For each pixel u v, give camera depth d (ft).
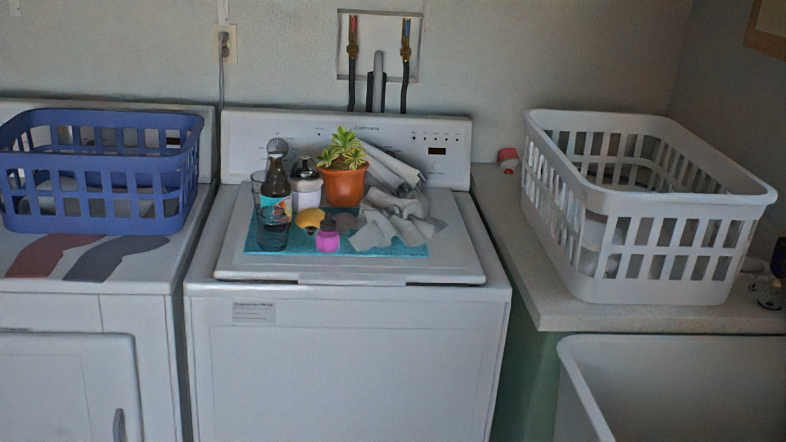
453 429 5.423
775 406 4.954
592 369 4.707
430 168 6.462
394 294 4.876
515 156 7.013
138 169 5.005
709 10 6.499
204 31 6.561
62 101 6.185
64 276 4.675
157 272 4.820
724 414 4.943
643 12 6.809
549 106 7.136
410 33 6.703
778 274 4.831
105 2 6.383
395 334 5.011
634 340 4.663
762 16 5.619
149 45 6.574
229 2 6.470
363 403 5.248
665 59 7.024
